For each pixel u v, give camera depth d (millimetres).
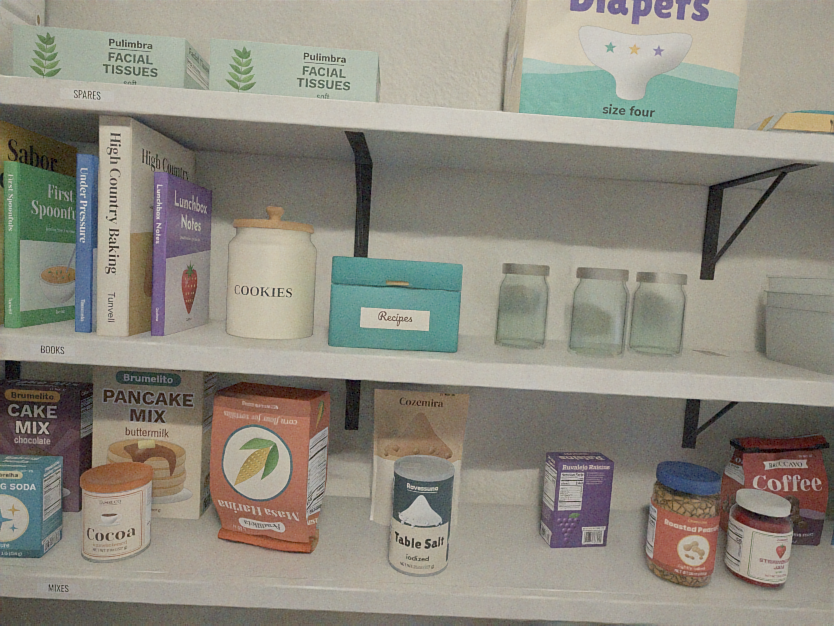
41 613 973
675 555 741
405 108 641
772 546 738
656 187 936
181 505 844
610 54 716
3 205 715
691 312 956
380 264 708
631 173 870
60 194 771
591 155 762
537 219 935
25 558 713
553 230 937
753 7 914
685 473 756
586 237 940
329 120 640
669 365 738
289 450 719
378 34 902
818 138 657
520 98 723
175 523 831
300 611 986
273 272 733
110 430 831
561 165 843
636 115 724
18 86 628
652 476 981
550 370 673
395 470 742
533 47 713
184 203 752
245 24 895
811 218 947
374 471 875
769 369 760
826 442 887
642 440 974
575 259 943
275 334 743
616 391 678
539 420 966
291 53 703
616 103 722
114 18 889
